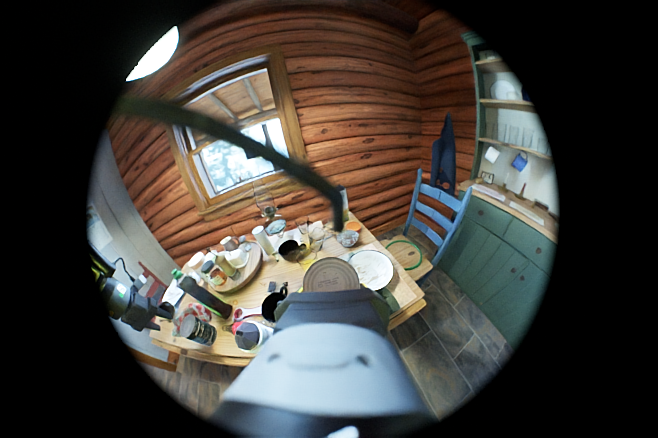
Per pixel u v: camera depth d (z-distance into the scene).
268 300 0.335
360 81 0.693
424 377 0.262
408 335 0.559
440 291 0.725
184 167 0.614
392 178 1.232
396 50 0.529
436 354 0.353
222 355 0.194
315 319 0.075
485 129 0.374
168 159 0.537
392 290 0.330
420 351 0.426
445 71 0.403
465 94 0.384
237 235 1.055
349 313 0.079
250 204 0.938
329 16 0.305
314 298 0.107
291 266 0.514
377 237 1.529
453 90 0.468
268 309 0.323
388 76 0.700
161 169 0.540
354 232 0.580
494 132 0.313
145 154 0.396
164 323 0.206
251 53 0.389
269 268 0.521
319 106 0.757
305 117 0.765
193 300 0.361
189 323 0.191
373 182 1.197
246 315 0.320
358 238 0.581
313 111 0.756
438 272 0.876
